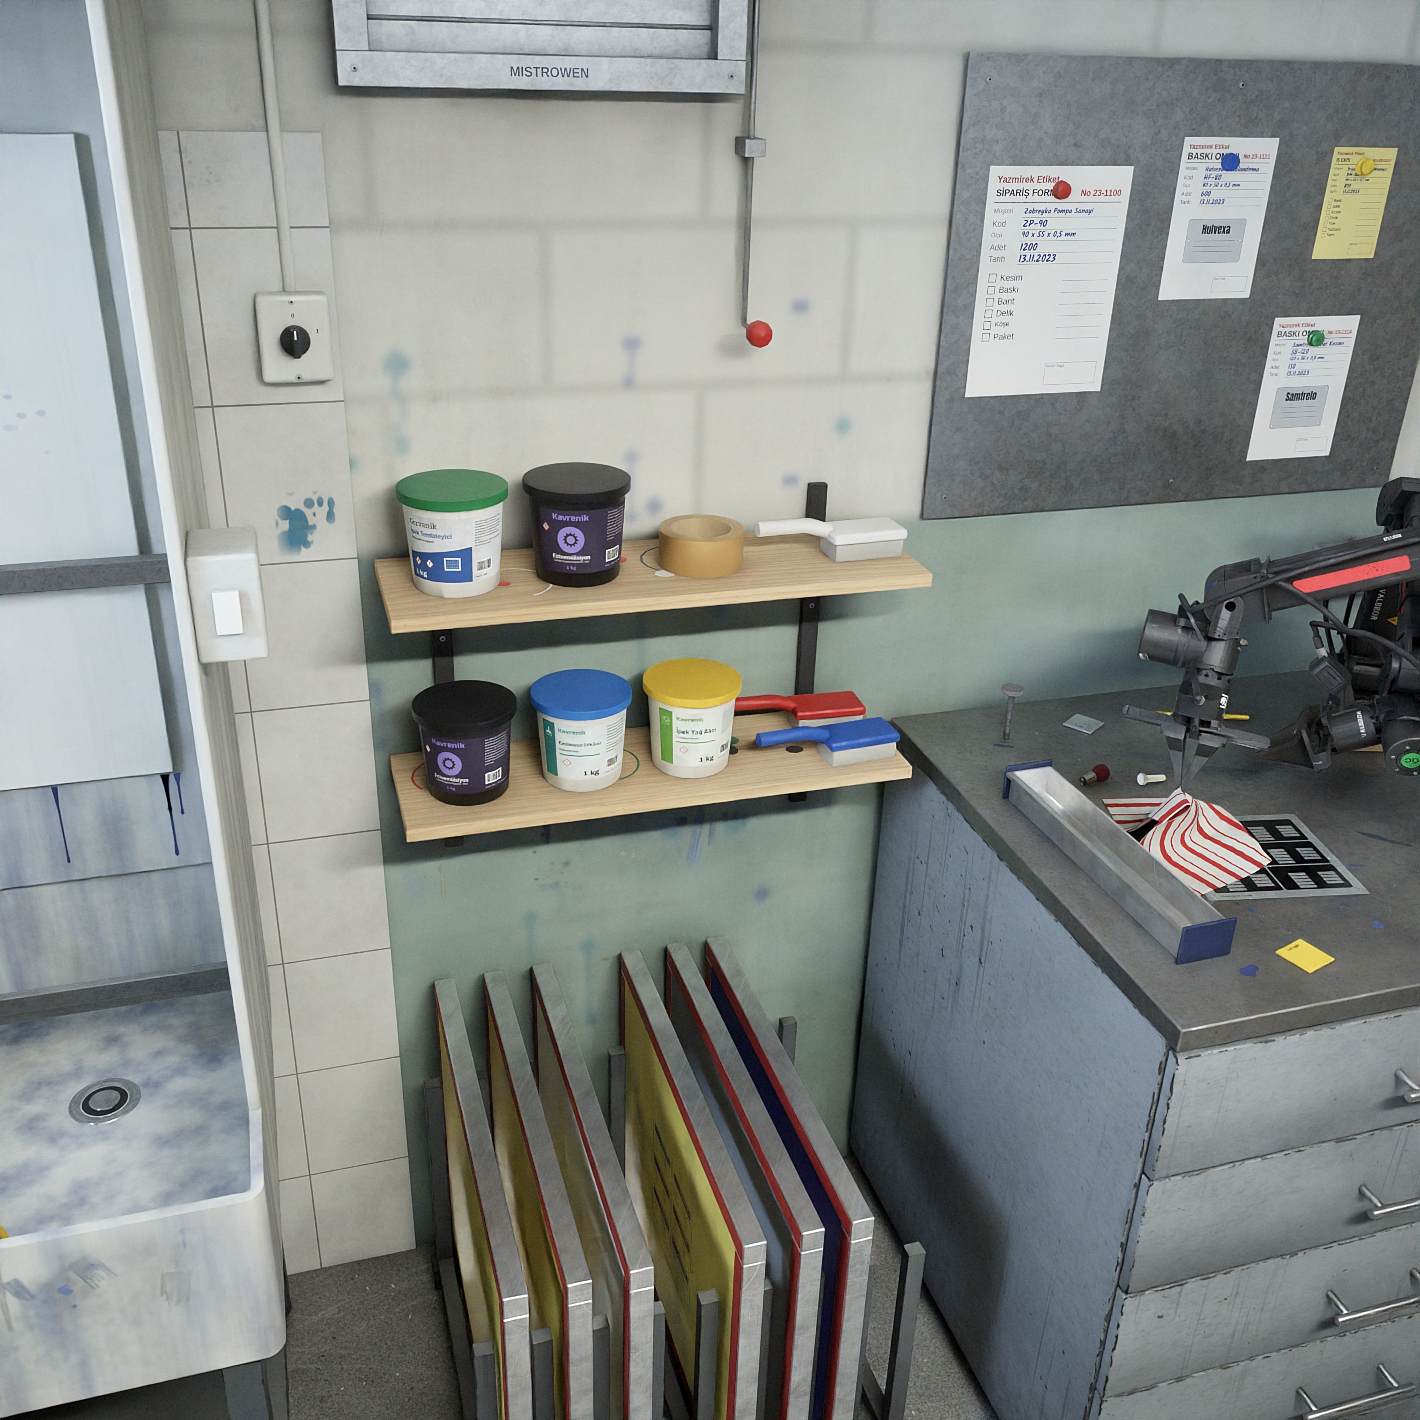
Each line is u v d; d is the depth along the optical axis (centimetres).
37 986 188.8
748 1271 167.0
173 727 177.6
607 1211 170.9
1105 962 159.5
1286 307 202.6
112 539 164.1
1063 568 212.4
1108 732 208.1
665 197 171.4
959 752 200.9
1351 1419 191.2
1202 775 196.9
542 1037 209.7
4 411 154.9
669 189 171.2
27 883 180.8
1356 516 224.9
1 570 157.7
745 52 162.3
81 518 162.1
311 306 161.5
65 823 178.8
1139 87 181.8
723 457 188.3
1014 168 181.4
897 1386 193.4
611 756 182.6
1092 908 166.3
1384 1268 177.4
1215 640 168.9
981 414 195.3
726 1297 175.4
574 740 179.2
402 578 172.8
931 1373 213.2
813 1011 235.9
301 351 161.8
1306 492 219.8
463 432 176.4
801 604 200.8
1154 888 169.7
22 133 144.5
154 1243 133.9
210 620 123.5
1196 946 156.2
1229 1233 164.3
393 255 165.0
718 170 171.9
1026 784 184.3
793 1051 226.3
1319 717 182.0
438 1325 218.2
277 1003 203.4
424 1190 227.4
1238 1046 150.4
